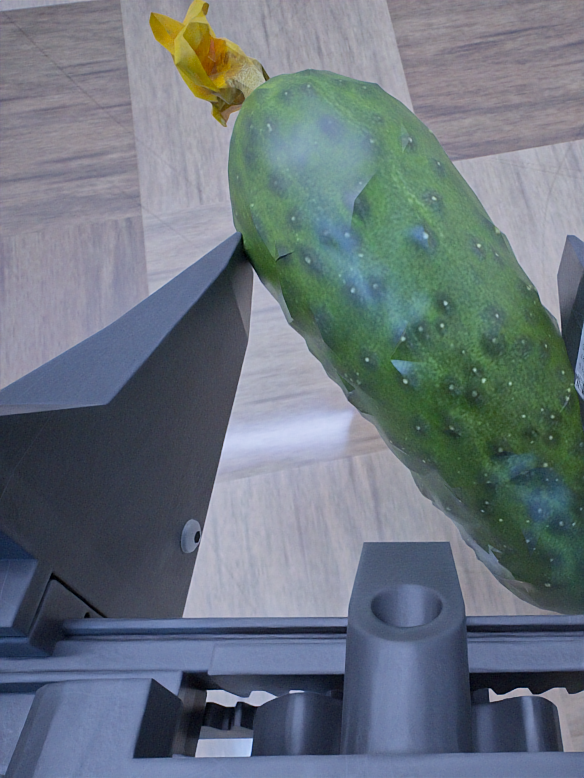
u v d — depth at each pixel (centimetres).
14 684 6.5
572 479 11.6
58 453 6.6
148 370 8.3
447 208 10.3
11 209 22.0
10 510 6.0
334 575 18.2
